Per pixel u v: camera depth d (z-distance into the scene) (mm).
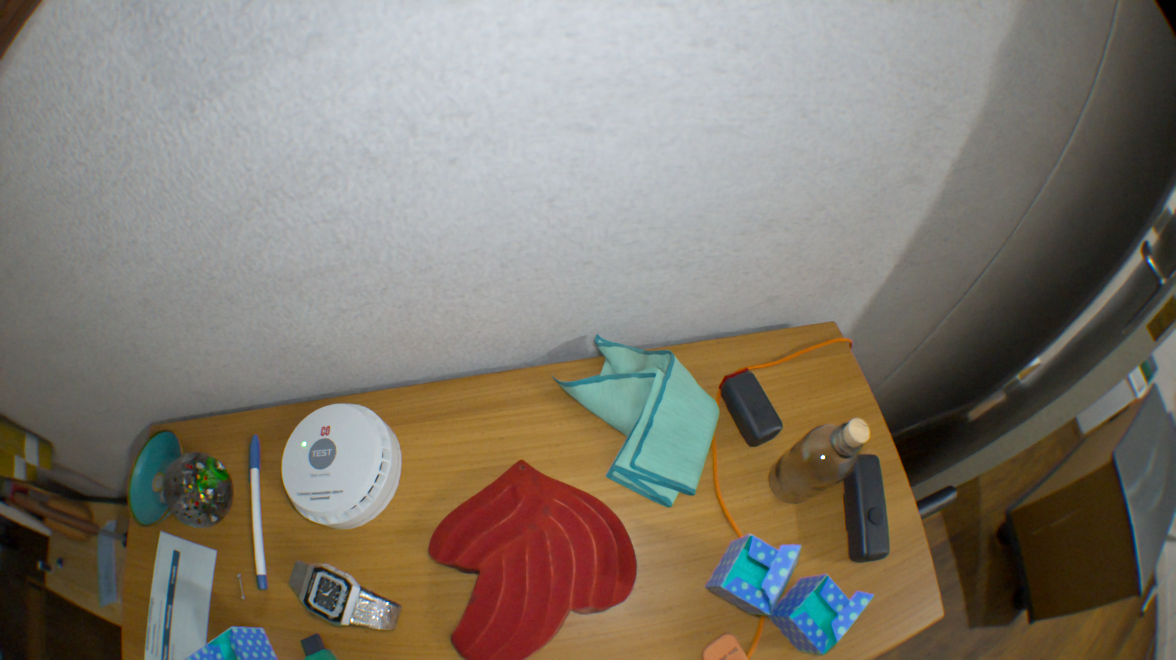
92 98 95
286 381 356
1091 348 277
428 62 153
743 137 204
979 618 666
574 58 161
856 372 317
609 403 304
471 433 322
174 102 125
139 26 81
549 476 298
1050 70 99
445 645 237
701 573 250
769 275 315
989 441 433
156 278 215
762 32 147
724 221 261
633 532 271
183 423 350
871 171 222
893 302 371
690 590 245
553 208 240
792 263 304
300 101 153
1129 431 338
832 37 143
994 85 136
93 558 557
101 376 288
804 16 136
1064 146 153
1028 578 593
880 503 230
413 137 186
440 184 214
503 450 312
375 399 346
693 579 249
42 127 84
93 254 174
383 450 294
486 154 202
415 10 130
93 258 177
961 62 132
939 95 159
